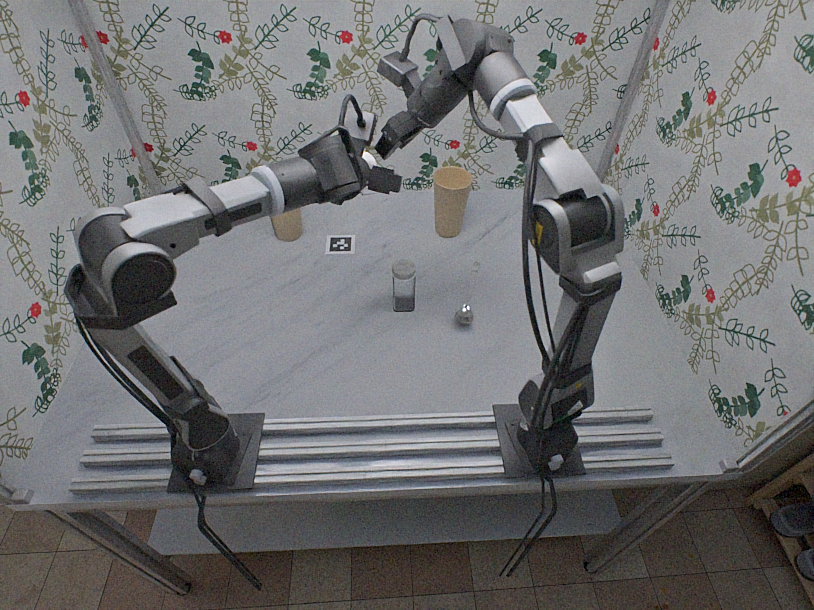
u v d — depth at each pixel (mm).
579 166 526
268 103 1091
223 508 1196
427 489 762
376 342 949
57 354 856
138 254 435
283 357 920
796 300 680
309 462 782
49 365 835
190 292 1027
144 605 1248
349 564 1326
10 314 750
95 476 758
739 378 796
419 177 1259
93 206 974
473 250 1138
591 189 517
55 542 1343
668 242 989
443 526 1180
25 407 776
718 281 842
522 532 1174
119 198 1072
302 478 744
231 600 1261
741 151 779
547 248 528
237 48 1000
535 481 769
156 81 1041
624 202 1167
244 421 800
